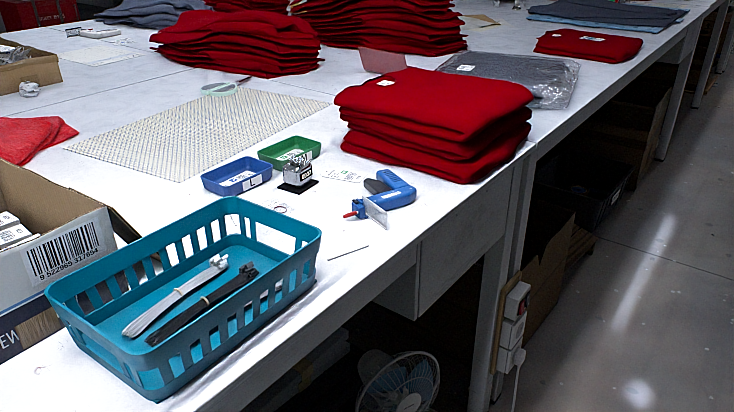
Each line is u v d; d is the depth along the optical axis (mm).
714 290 2209
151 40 1994
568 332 1997
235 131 1327
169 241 779
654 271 2327
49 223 845
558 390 1758
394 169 1133
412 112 1090
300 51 1763
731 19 4815
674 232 2603
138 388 600
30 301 662
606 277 2292
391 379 1322
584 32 2150
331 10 2112
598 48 1908
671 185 3040
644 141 2843
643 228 2637
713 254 2437
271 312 716
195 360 651
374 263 834
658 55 2229
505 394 1746
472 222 1128
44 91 1642
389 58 1696
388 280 904
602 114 2909
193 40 1903
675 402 1712
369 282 819
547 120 1386
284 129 1344
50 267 672
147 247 751
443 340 1882
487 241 1233
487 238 1227
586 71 1795
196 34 1851
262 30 1726
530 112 1238
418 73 1334
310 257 744
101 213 711
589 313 2090
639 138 2851
